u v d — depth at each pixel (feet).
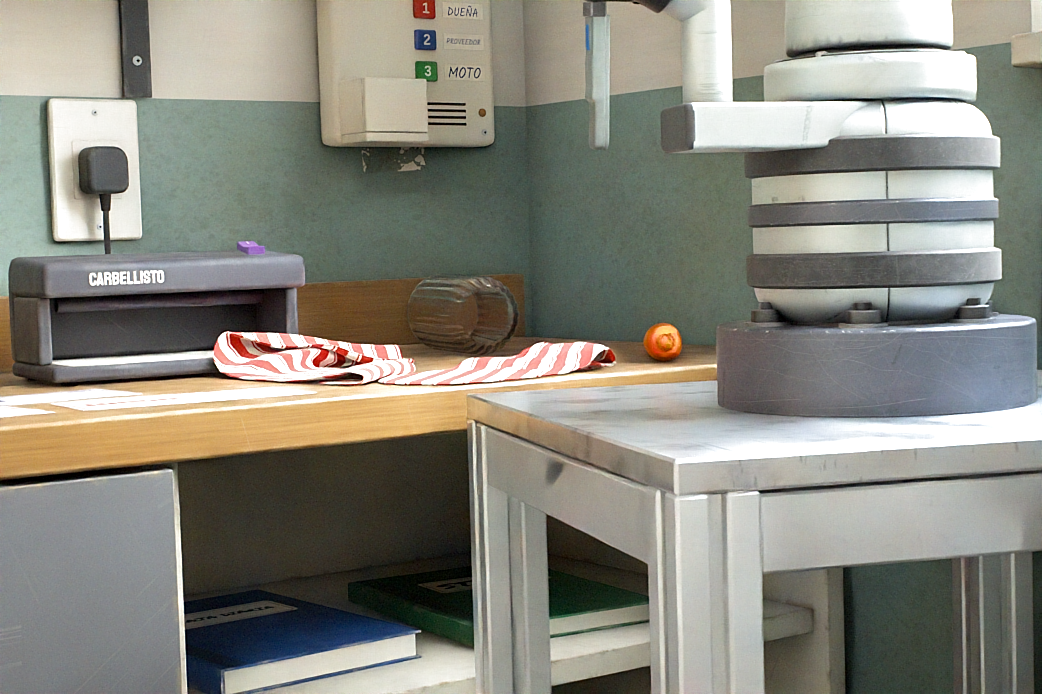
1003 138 4.156
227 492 5.083
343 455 5.299
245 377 4.135
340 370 4.258
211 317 4.578
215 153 5.056
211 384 4.047
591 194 5.426
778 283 3.181
